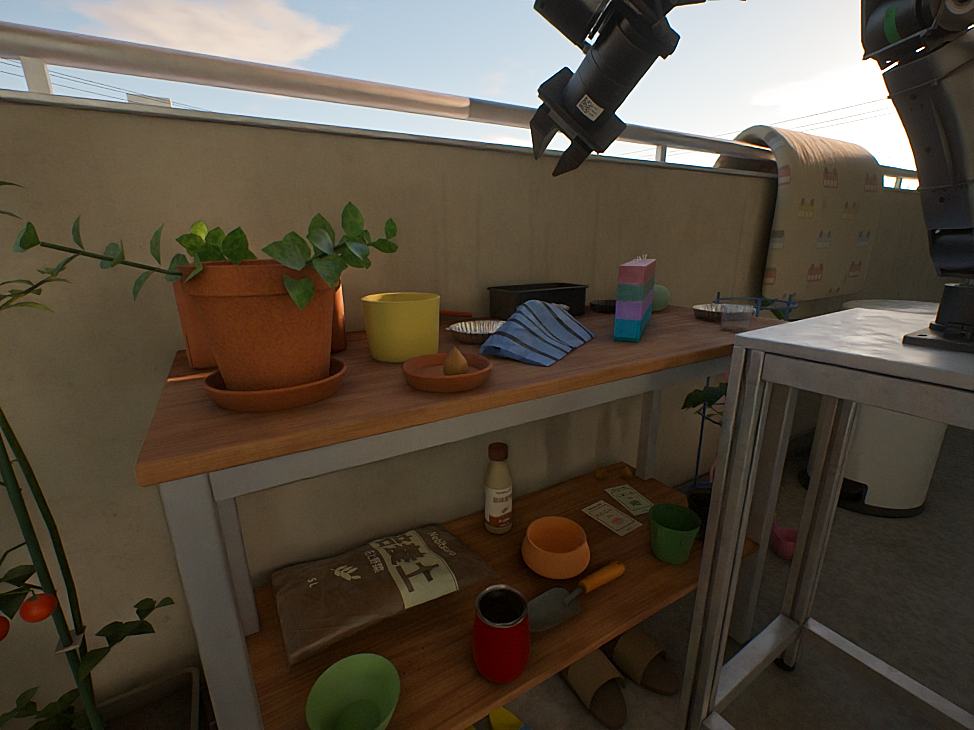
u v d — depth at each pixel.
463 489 1.087
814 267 1.527
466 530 1.026
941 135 0.471
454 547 0.898
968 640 1.053
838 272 1.620
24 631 0.709
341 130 0.755
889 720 0.881
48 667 0.737
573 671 0.940
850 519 1.506
